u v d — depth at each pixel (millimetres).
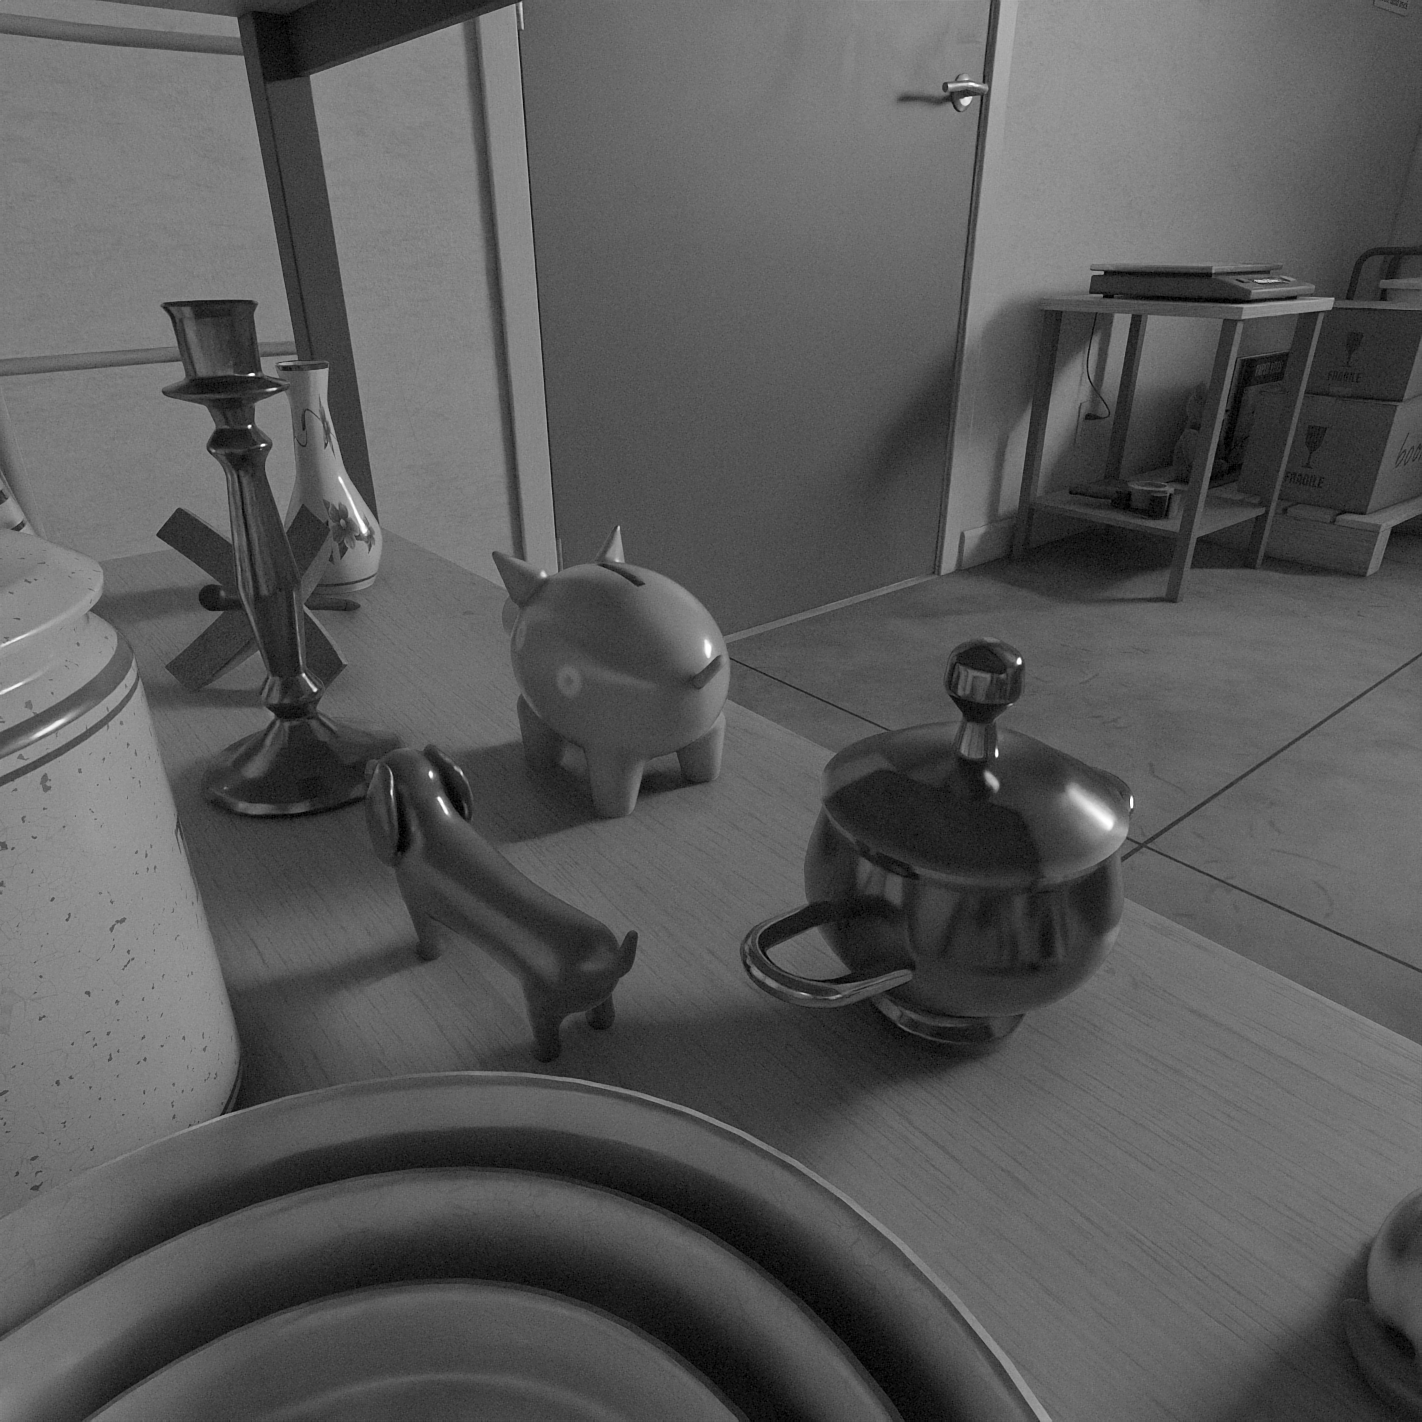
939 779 264
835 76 1715
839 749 1578
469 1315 141
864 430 2063
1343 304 2411
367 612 648
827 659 1917
